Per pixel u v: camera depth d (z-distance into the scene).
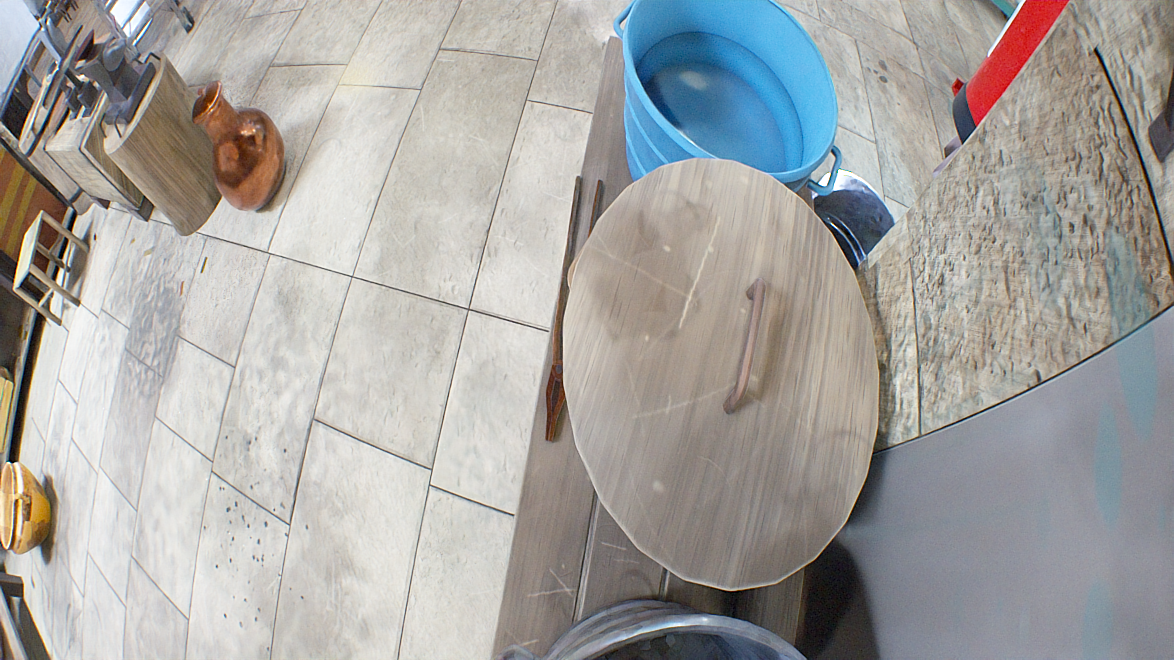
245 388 1.137
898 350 0.460
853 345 0.409
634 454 0.381
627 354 0.406
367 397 1.139
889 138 1.435
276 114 1.452
